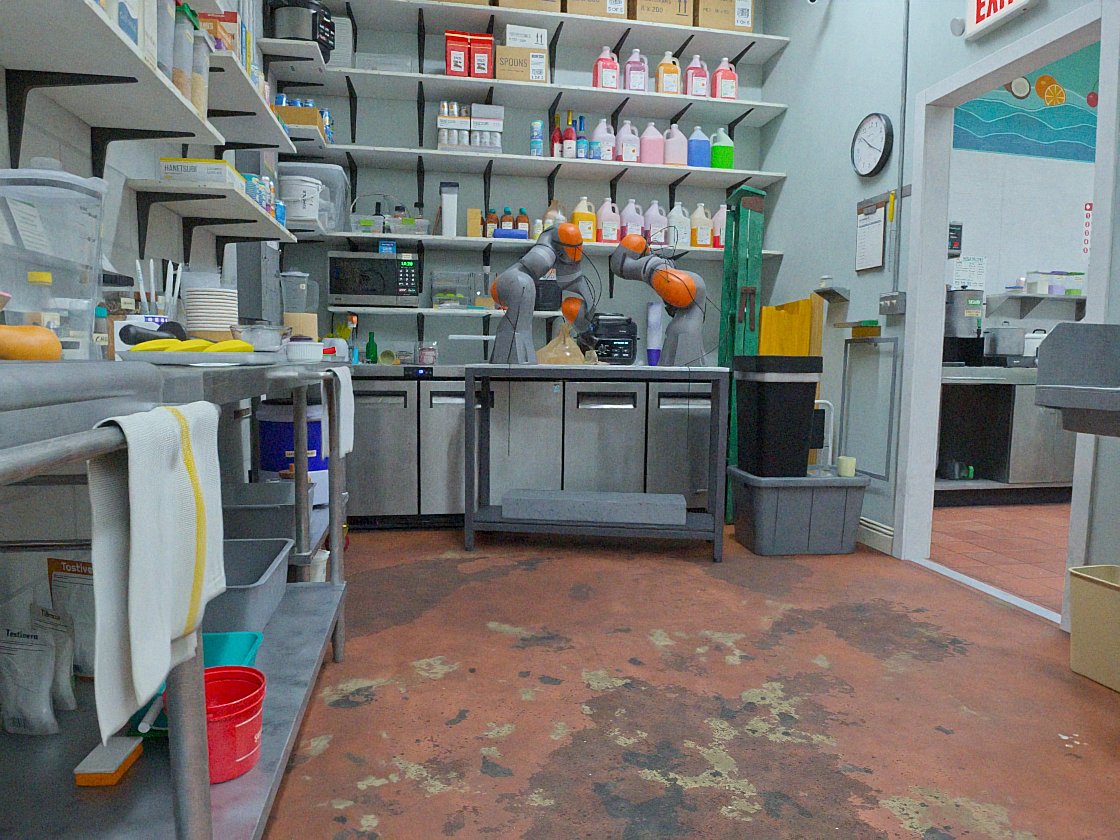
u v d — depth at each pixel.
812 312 3.975
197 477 0.527
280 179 3.556
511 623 2.455
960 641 2.324
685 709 1.860
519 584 2.881
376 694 1.918
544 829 1.372
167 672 0.470
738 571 3.094
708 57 4.586
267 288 3.327
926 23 3.107
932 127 3.123
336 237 4.027
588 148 4.543
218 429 2.933
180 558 0.510
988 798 1.470
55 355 0.925
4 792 1.057
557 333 4.618
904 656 2.204
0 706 1.319
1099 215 2.278
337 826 1.367
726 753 1.650
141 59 1.381
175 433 0.494
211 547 0.596
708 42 4.365
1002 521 4.120
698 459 3.975
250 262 3.203
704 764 1.603
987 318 5.167
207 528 0.537
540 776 1.550
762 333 3.915
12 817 1.000
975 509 4.456
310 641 1.674
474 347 4.533
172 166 2.055
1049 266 5.223
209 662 1.475
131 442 0.426
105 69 1.426
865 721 1.800
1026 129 5.084
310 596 1.988
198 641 0.786
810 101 4.096
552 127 4.471
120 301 1.718
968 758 1.625
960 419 4.949
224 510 2.254
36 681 1.215
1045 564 3.231
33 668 1.220
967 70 2.848
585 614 2.552
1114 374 2.158
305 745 1.655
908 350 3.242
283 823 1.371
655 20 4.172
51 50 1.330
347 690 1.938
